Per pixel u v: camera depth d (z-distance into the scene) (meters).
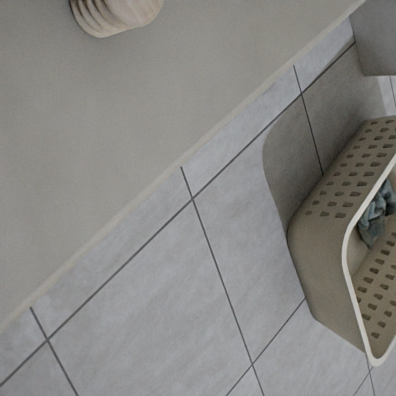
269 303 1.487
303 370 1.611
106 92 0.160
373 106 1.703
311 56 1.498
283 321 1.531
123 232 1.184
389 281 1.617
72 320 1.127
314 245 1.387
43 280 0.154
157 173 0.174
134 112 0.167
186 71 0.177
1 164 0.143
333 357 1.700
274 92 1.421
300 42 0.209
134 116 0.167
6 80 0.141
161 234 1.246
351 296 1.314
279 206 1.473
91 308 1.153
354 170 1.477
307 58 1.489
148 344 1.253
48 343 1.097
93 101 0.158
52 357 1.105
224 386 1.415
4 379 1.042
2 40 0.139
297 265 1.513
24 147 0.146
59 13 0.148
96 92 0.158
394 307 1.540
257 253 1.439
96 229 0.163
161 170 0.175
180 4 0.173
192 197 1.290
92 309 1.154
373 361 1.413
